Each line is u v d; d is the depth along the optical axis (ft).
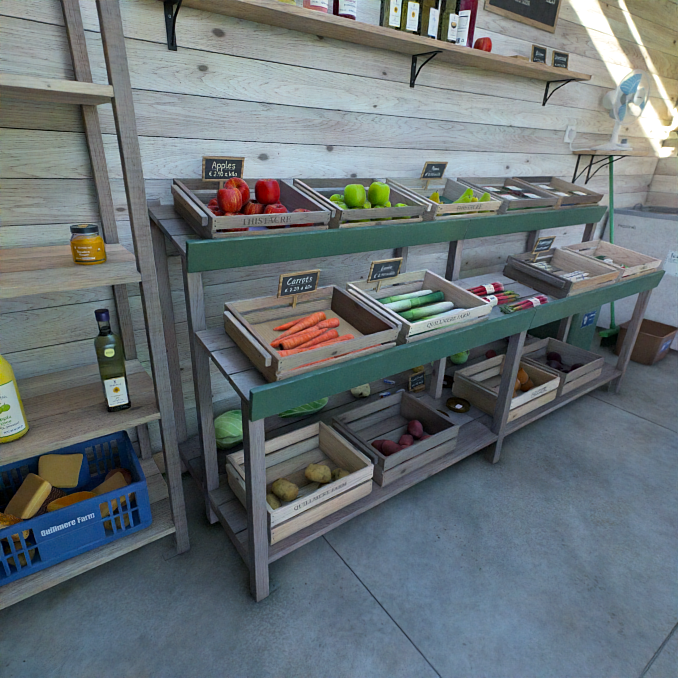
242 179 4.644
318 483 4.907
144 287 3.477
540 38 7.121
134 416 3.850
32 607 4.045
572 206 7.071
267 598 4.179
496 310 5.276
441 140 6.619
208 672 3.596
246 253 4.026
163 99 4.336
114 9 2.819
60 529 3.921
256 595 4.098
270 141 5.093
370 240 4.835
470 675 3.650
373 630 3.944
